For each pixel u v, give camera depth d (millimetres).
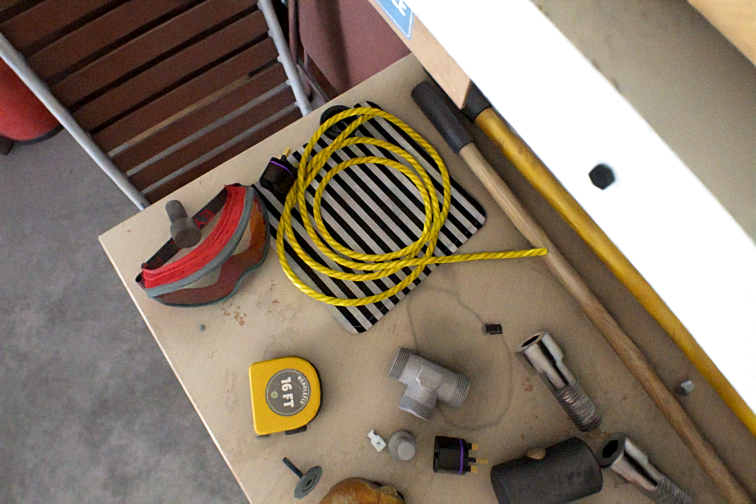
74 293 1365
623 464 505
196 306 572
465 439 552
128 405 1284
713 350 220
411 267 602
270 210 620
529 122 243
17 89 1297
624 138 195
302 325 584
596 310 572
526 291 602
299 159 641
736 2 154
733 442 555
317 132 625
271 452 543
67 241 1408
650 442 554
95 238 1412
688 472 545
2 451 1241
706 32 196
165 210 622
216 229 542
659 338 589
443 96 679
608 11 197
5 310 1346
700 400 569
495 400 564
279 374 528
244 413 554
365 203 626
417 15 275
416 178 628
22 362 1307
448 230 617
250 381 528
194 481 1235
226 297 581
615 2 198
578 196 243
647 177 197
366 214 621
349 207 623
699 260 197
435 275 605
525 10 202
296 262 601
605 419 561
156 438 1262
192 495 1226
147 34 877
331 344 578
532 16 200
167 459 1248
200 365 568
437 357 577
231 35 967
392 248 609
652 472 513
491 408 562
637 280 579
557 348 542
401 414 558
